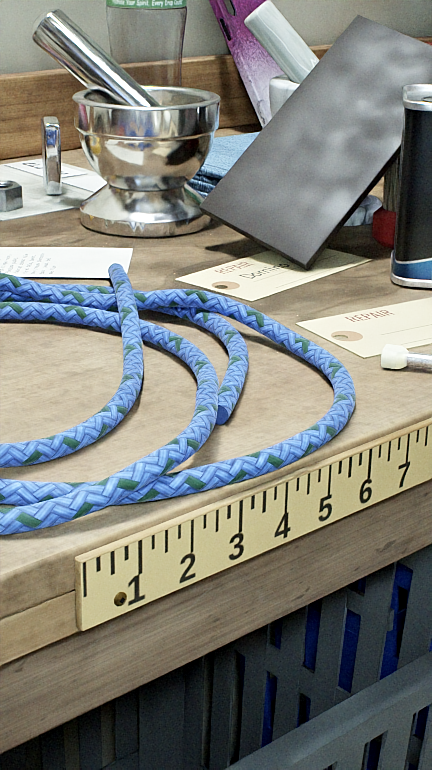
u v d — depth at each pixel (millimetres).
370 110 788
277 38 843
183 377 593
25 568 428
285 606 582
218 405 537
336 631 995
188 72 1161
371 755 1116
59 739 1122
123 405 538
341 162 777
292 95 810
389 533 622
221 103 1200
